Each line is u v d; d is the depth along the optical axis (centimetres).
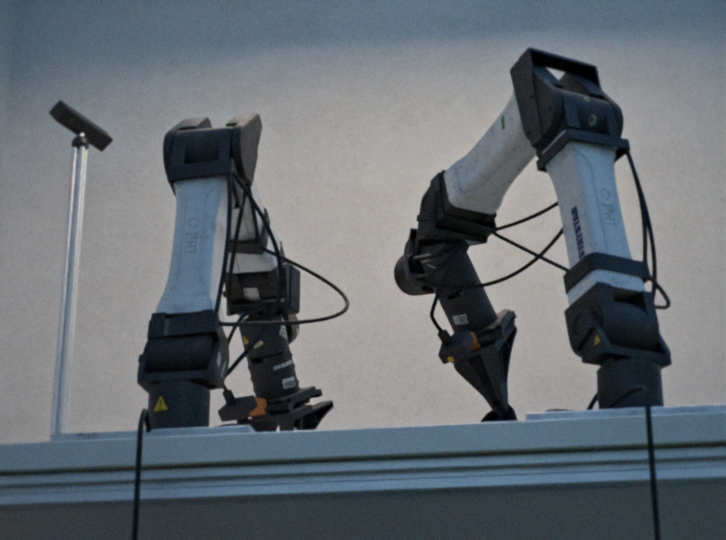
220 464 140.7
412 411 263.1
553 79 165.9
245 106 288.8
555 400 261.2
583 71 172.6
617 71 283.3
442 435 137.8
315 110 286.9
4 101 292.7
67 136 290.4
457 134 281.9
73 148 239.2
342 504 155.9
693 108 278.8
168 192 283.7
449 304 183.8
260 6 296.6
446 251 183.6
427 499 153.9
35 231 283.6
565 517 161.7
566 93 162.8
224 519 162.3
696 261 267.8
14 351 275.1
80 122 239.1
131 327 274.4
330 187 280.6
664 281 267.1
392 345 268.0
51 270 280.3
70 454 142.6
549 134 161.9
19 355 274.7
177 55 294.5
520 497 153.2
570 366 263.1
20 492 143.7
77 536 170.1
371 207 278.2
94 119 291.2
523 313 267.6
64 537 170.6
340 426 263.5
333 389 266.1
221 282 157.8
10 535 169.6
